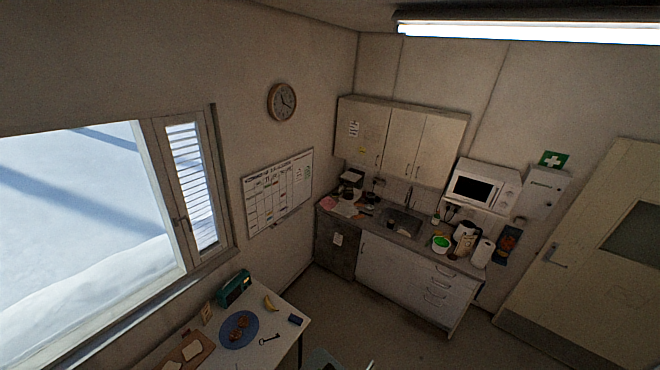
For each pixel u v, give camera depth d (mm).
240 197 1646
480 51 1826
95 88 871
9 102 723
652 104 1472
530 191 1871
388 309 2531
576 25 804
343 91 2361
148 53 969
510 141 1933
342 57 2158
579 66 1578
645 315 1731
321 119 2188
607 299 1829
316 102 2041
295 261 2647
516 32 853
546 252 1955
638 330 1785
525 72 1732
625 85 1502
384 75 2280
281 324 1597
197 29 1092
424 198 2518
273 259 2252
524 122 1840
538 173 1801
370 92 2416
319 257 2887
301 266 2818
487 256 1875
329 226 2583
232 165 1502
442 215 2479
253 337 1497
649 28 752
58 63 779
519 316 2276
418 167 2092
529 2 831
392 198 2732
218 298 1603
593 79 1566
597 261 1783
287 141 1880
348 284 2768
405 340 2263
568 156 1771
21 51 712
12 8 677
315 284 2733
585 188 1679
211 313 1592
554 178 1760
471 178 1839
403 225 2634
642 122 1520
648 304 1700
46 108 788
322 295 2615
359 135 2307
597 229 1719
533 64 1694
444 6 996
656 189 1487
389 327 2361
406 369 2051
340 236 2542
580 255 1831
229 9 1184
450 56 1941
